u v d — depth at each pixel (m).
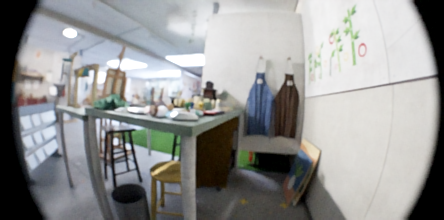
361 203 0.401
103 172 1.243
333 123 0.867
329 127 0.924
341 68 0.759
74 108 0.777
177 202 1.079
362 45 0.511
